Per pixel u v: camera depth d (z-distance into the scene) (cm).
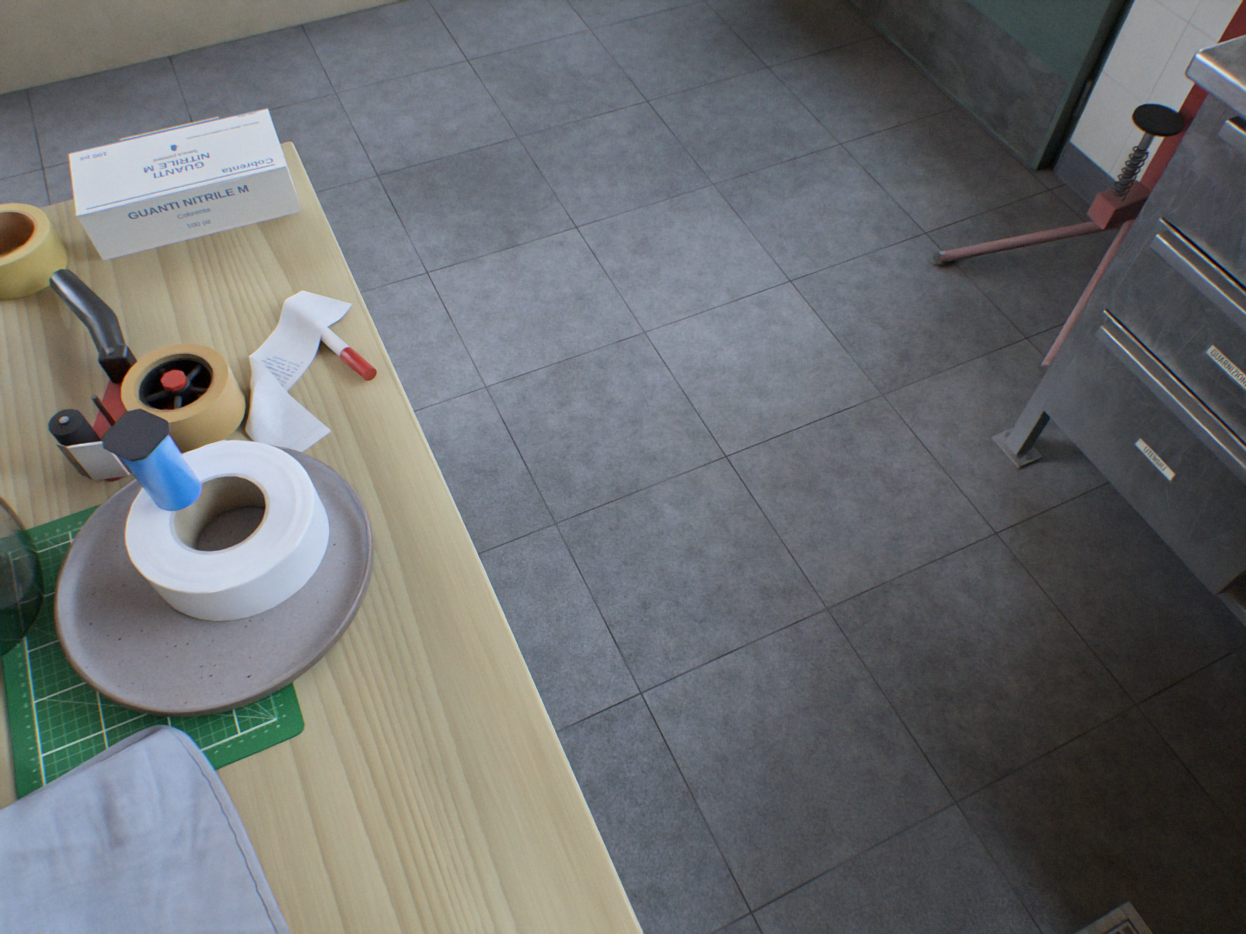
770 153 255.1
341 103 264.6
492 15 291.0
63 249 106.0
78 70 268.4
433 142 255.5
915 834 154.8
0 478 90.1
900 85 273.4
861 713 166.2
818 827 155.1
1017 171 252.0
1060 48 229.3
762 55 281.0
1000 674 170.9
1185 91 209.1
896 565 183.3
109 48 267.6
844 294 225.3
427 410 203.4
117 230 104.9
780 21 291.5
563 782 74.5
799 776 159.8
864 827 155.3
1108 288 159.8
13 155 249.9
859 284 227.3
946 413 205.0
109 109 261.7
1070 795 158.7
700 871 151.0
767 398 206.8
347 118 260.8
